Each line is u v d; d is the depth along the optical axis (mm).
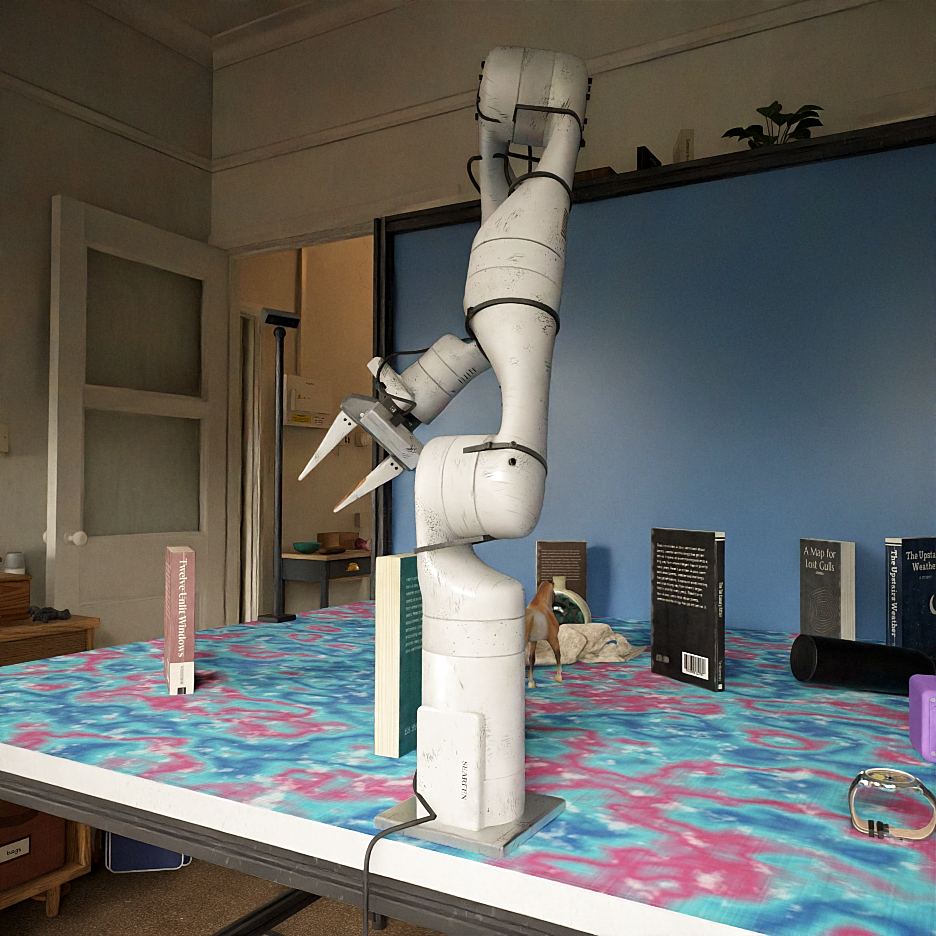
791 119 1989
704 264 1912
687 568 1327
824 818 785
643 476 1971
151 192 3053
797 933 581
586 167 2496
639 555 1971
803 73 2196
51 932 2233
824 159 1780
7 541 2602
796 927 589
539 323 787
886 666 1224
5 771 997
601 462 2021
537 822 746
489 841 701
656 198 1969
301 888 789
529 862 688
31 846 2252
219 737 1026
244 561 4447
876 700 1229
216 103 3283
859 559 1745
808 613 1703
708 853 708
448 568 751
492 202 977
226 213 3244
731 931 590
